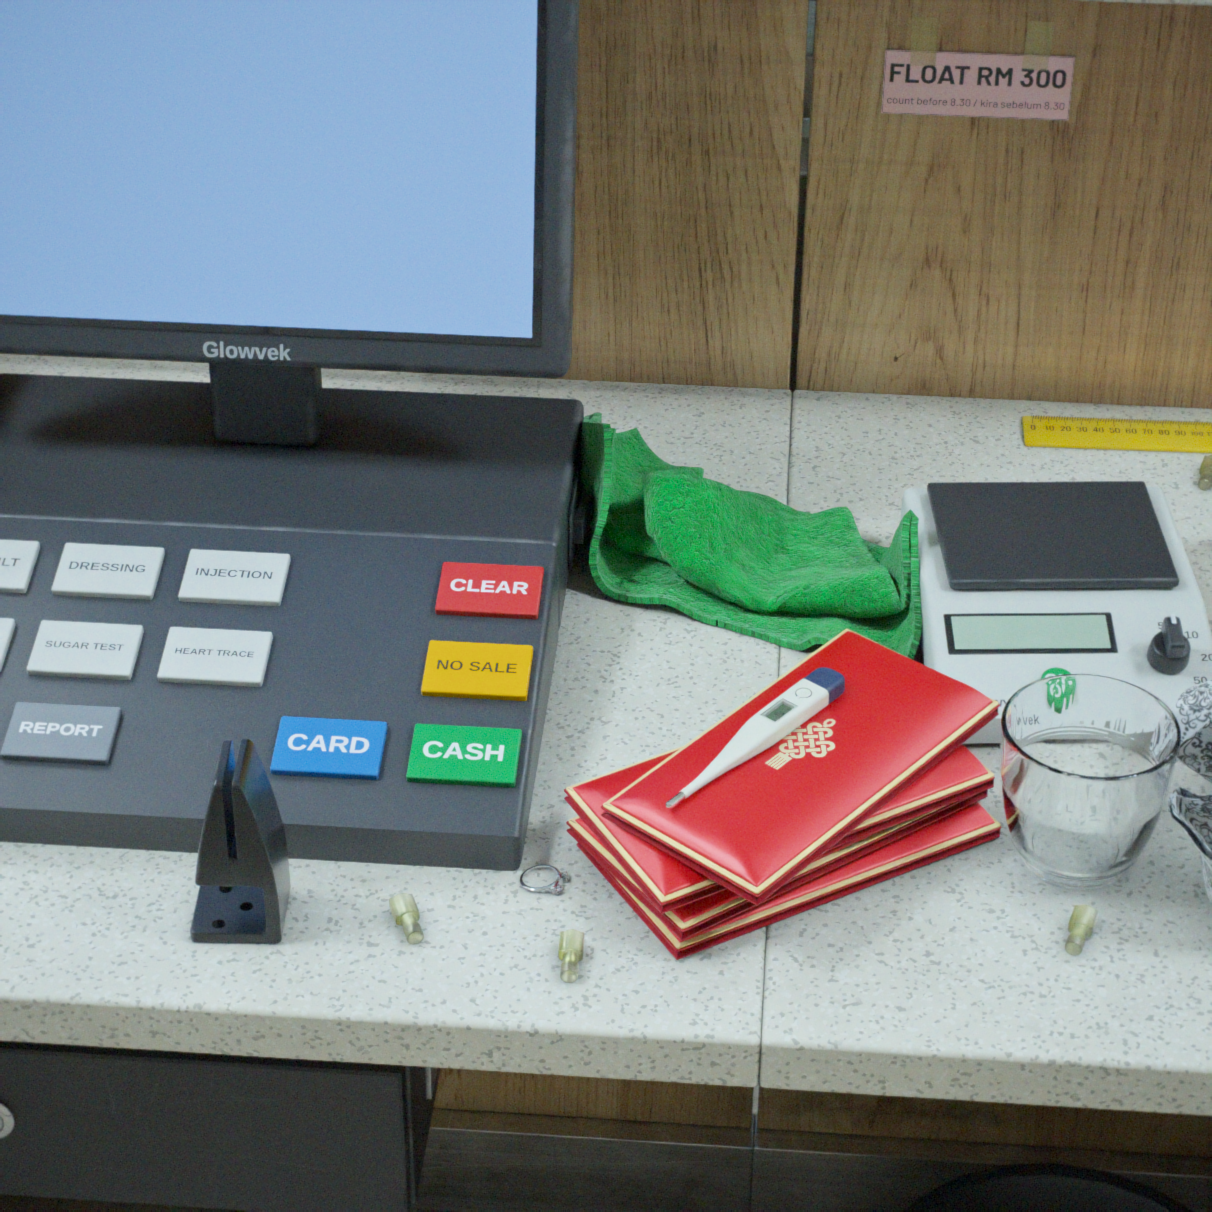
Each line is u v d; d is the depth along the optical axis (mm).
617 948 1309
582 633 1525
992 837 1375
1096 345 1717
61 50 1447
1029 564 1493
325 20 1430
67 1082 1324
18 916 1326
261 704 1406
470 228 1464
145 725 1397
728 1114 2109
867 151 1657
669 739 1445
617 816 1316
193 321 1496
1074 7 1596
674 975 1293
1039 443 1691
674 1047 1262
